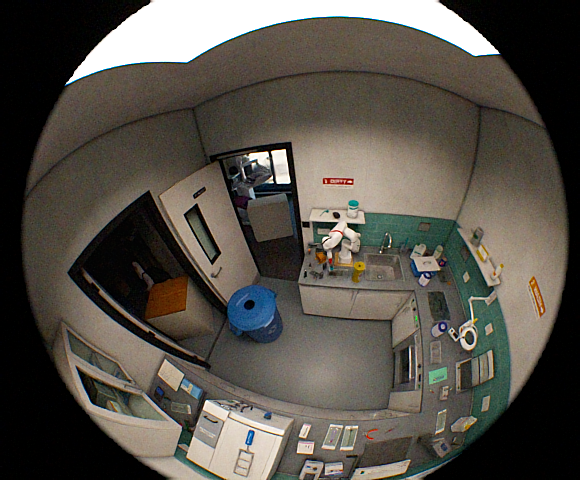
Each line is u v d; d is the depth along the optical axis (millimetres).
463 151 896
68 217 325
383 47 352
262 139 1405
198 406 674
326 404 1246
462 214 1223
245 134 1396
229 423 438
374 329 1921
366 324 2006
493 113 370
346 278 1623
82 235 455
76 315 299
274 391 1438
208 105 1217
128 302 2250
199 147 1501
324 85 974
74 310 294
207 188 1545
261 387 1482
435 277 1396
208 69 505
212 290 1916
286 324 2186
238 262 2228
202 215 1524
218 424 418
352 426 569
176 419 525
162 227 1195
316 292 1753
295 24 250
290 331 2096
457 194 1179
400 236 1715
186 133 1273
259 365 1727
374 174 1379
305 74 935
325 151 1364
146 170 952
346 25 234
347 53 509
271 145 1420
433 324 1030
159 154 1041
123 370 457
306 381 1522
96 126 299
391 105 934
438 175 1158
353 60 603
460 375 526
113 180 669
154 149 974
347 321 2098
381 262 1852
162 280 2704
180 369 950
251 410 651
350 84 917
